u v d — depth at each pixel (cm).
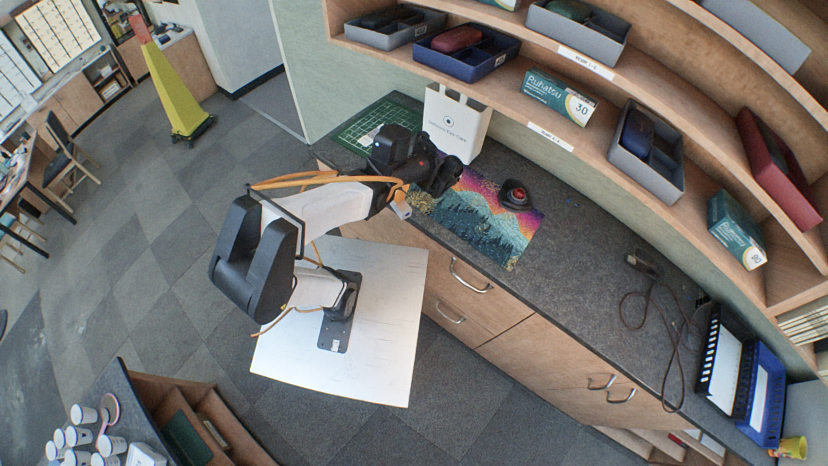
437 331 150.9
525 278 71.1
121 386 59.4
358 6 65.6
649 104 33.6
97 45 213.9
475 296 90.6
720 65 33.0
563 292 69.4
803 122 23.9
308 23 107.2
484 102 54.5
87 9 168.9
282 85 261.4
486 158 91.2
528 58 65.3
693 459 74.7
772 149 24.3
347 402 129.9
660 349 61.1
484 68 54.8
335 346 60.6
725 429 46.1
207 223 176.5
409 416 128.2
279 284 29.6
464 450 119.9
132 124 240.5
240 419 118.9
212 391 117.8
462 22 68.7
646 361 59.6
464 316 110.8
